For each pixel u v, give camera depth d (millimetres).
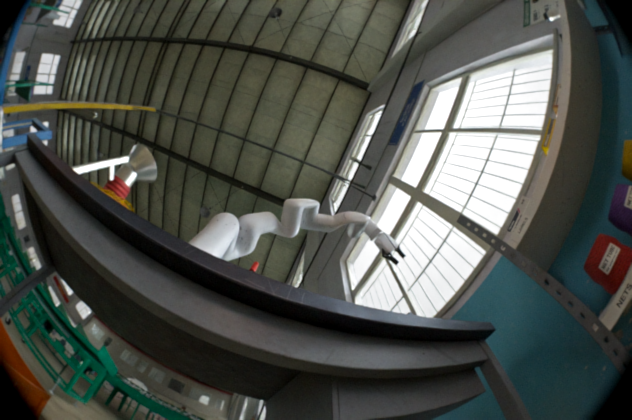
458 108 1681
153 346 399
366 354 262
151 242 248
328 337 277
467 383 251
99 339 11900
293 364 227
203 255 280
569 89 210
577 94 206
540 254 415
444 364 262
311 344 254
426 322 324
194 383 15623
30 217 213
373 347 281
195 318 212
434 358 276
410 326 305
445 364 262
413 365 254
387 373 245
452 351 301
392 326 299
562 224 374
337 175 3600
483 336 350
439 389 241
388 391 234
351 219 867
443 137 1842
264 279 295
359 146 6027
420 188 2044
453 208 1409
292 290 298
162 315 204
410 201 2140
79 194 222
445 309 972
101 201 236
